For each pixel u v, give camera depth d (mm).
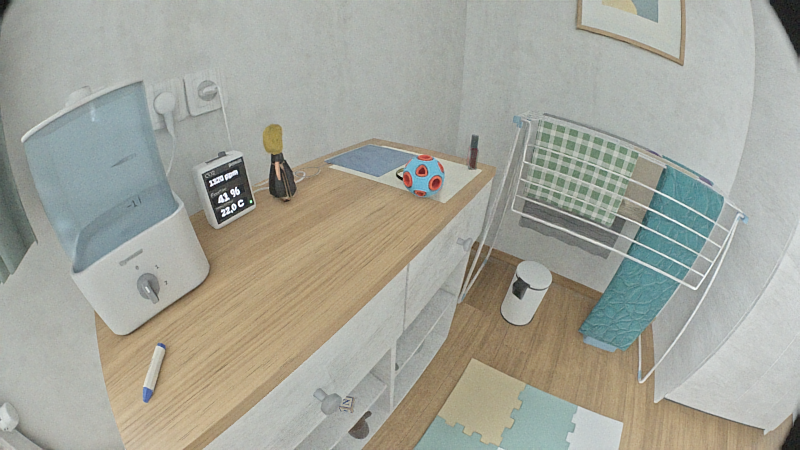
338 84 622
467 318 1210
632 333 794
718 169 540
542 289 1006
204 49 329
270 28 410
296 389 249
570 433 688
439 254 474
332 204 457
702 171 613
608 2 567
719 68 337
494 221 1480
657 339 906
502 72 1055
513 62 998
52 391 164
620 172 645
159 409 153
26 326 134
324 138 661
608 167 663
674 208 537
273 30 417
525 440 707
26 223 122
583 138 681
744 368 278
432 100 1027
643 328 749
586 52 769
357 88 680
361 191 498
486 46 1028
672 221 556
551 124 729
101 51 175
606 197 710
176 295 255
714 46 301
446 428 784
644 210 711
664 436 513
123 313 195
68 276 231
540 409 798
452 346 1087
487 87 1138
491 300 1297
